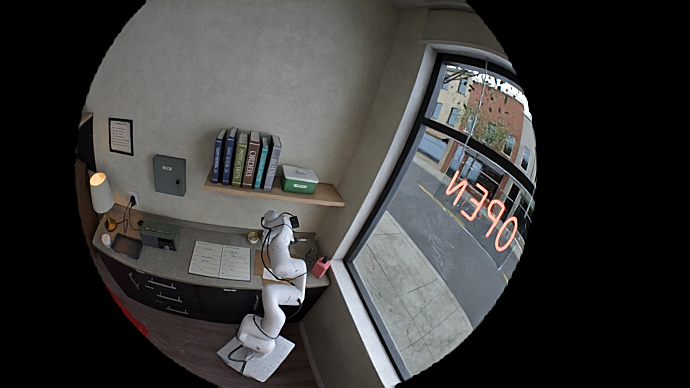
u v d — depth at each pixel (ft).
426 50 2.303
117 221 2.821
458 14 1.365
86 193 2.117
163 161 2.861
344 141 3.869
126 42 1.648
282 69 2.917
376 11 2.670
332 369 2.765
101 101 1.943
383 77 3.334
